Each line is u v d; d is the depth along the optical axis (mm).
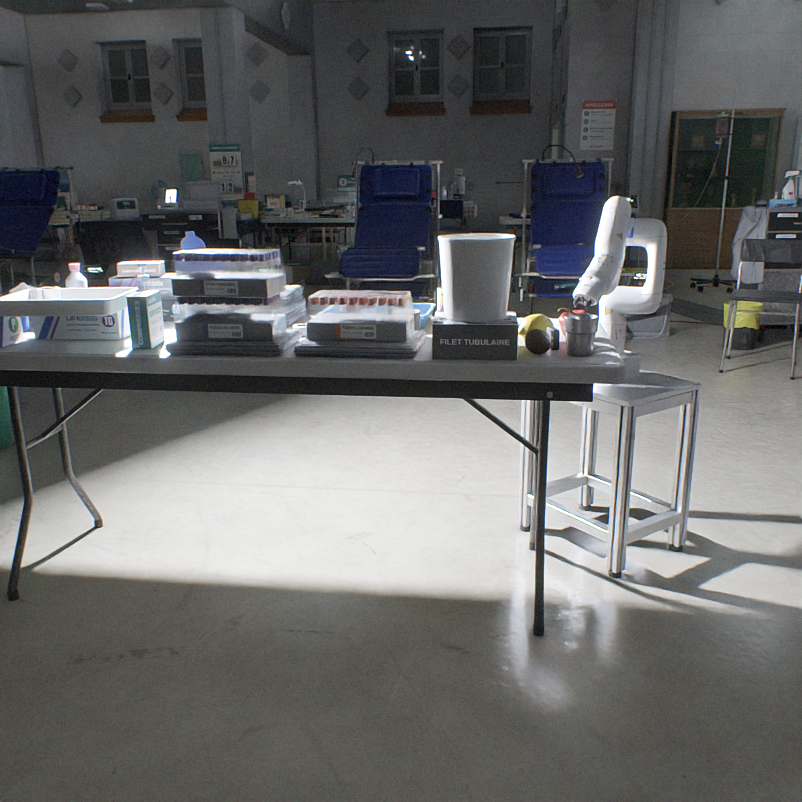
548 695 1768
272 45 12673
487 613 2103
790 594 2180
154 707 1743
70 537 2583
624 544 2257
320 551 2465
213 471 3155
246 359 1842
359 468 3169
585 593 2198
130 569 2365
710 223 9559
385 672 1857
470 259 1738
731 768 1544
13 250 5947
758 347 5301
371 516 2716
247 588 2247
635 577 2283
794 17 9196
